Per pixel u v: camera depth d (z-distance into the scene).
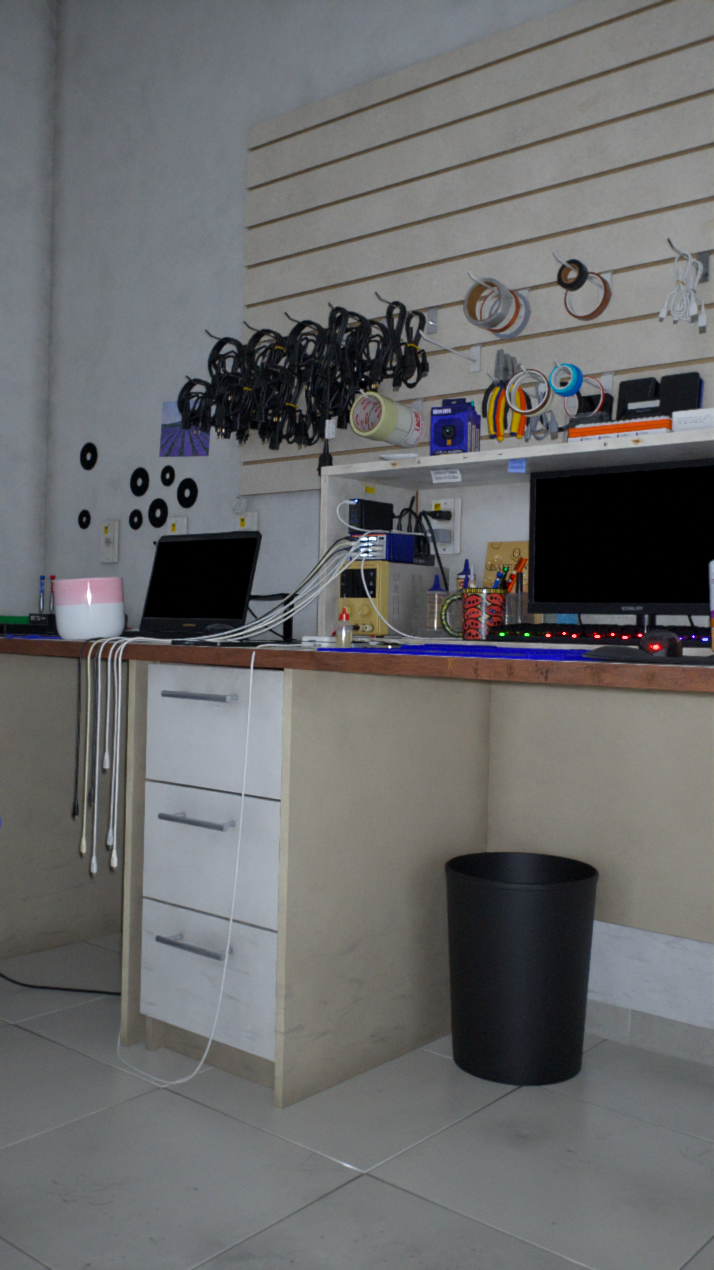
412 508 2.534
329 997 1.963
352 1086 1.977
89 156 3.359
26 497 3.423
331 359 2.495
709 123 2.114
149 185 3.180
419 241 2.544
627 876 2.132
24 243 3.403
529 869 2.245
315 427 2.684
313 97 2.784
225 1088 1.956
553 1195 1.612
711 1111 1.908
